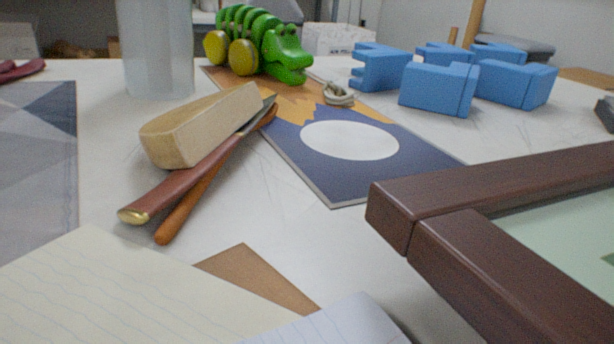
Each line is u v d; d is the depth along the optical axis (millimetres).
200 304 191
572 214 216
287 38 538
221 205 276
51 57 2627
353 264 234
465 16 3039
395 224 185
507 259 153
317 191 301
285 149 363
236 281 207
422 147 396
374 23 3956
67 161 308
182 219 247
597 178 234
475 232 168
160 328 173
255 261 222
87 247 223
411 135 422
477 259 152
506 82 551
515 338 134
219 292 198
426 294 217
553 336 123
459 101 485
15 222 238
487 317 143
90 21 2902
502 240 164
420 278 228
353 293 213
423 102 502
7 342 159
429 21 3372
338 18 3760
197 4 2901
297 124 421
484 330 145
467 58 624
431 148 396
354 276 225
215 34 576
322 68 660
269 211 274
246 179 311
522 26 2644
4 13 2520
